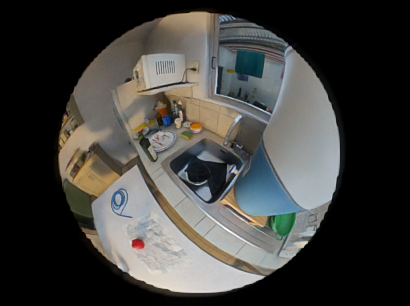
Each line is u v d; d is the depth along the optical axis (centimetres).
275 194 10.3
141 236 27.9
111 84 51.8
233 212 31.9
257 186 15.6
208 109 60.9
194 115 76.4
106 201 36.2
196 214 32.3
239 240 21.9
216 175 61.1
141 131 71.8
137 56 48.9
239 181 26.8
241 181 24.8
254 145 49.9
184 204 35.3
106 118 76.2
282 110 8.0
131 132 76.0
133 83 50.0
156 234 31.6
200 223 29.4
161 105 78.8
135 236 26.5
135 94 59.8
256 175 16.3
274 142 10.6
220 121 60.1
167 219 39.7
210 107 58.4
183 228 84.4
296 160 6.2
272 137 11.3
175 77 44.6
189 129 75.1
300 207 5.3
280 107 8.6
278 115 9.4
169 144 59.1
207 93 56.6
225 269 14.6
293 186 6.5
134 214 37.5
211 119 65.1
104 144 91.1
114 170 105.1
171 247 27.0
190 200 36.8
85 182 47.7
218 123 62.6
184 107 79.2
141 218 36.8
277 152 9.9
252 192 17.4
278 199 9.7
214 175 61.3
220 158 69.1
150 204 44.8
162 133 69.0
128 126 74.2
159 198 111.5
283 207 8.7
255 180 16.5
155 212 41.6
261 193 14.2
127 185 51.1
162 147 57.6
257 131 43.1
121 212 34.8
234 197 29.0
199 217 31.3
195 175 58.9
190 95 64.9
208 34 16.9
